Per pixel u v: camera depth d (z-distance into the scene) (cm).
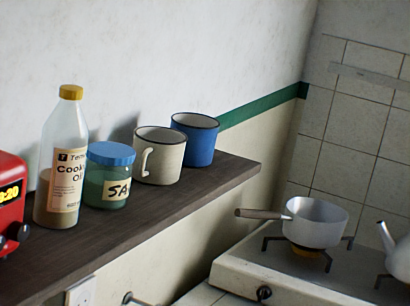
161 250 186.0
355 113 224.2
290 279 196.0
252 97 203.1
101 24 135.0
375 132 223.2
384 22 215.2
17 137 125.3
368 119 223.1
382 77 217.9
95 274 162.2
